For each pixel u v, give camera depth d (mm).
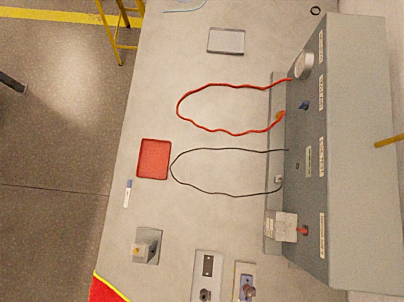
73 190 1663
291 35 894
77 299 1507
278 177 703
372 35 547
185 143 803
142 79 859
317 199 508
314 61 599
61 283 1529
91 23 1976
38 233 1601
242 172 778
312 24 903
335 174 475
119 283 707
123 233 739
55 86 1848
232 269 713
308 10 918
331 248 445
